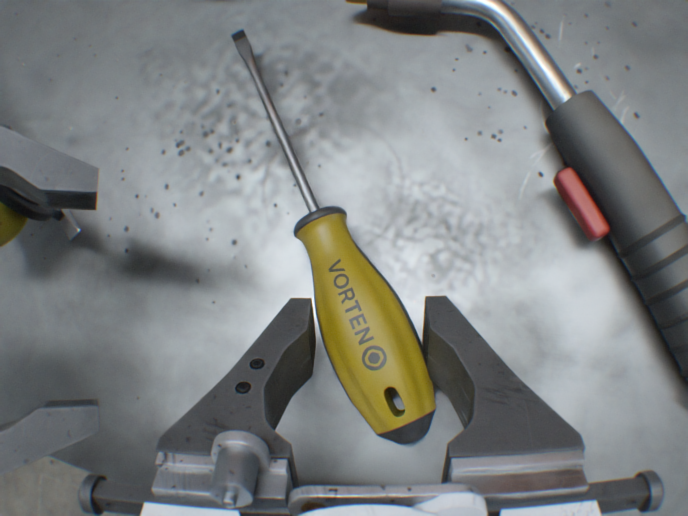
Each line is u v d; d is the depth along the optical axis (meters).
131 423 0.240
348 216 0.244
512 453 0.138
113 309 0.254
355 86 0.258
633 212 0.193
